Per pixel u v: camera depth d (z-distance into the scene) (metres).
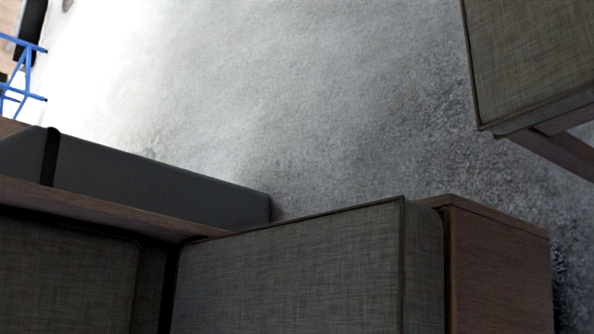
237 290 0.980
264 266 0.945
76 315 1.030
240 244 1.010
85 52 3.389
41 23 4.287
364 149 1.506
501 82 0.667
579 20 0.611
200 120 2.173
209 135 2.097
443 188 1.295
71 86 3.422
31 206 1.011
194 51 2.352
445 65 1.377
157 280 1.183
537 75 0.635
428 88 1.399
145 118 2.536
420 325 0.743
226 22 2.216
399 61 1.492
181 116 2.293
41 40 4.232
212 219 1.572
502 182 1.190
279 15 1.958
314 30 1.792
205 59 2.265
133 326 1.132
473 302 0.845
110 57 3.054
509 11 0.683
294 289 0.880
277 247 0.935
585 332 0.995
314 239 0.877
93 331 1.041
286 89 1.822
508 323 0.890
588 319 0.997
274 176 1.757
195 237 1.150
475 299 0.849
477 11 0.719
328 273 0.836
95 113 3.009
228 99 2.063
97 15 3.400
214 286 1.035
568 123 0.685
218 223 1.580
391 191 1.404
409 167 1.381
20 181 0.944
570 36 0.615
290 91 1.804
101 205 1.022
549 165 1.123
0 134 2.075
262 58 1.968
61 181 1.340
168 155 2.291
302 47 1.816
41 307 0.999
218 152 2.024
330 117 1.636
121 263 1.097
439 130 1.343
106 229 1.138
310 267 0.867
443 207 0.864
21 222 1.015
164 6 2.696
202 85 2.230
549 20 0.639
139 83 2.682
